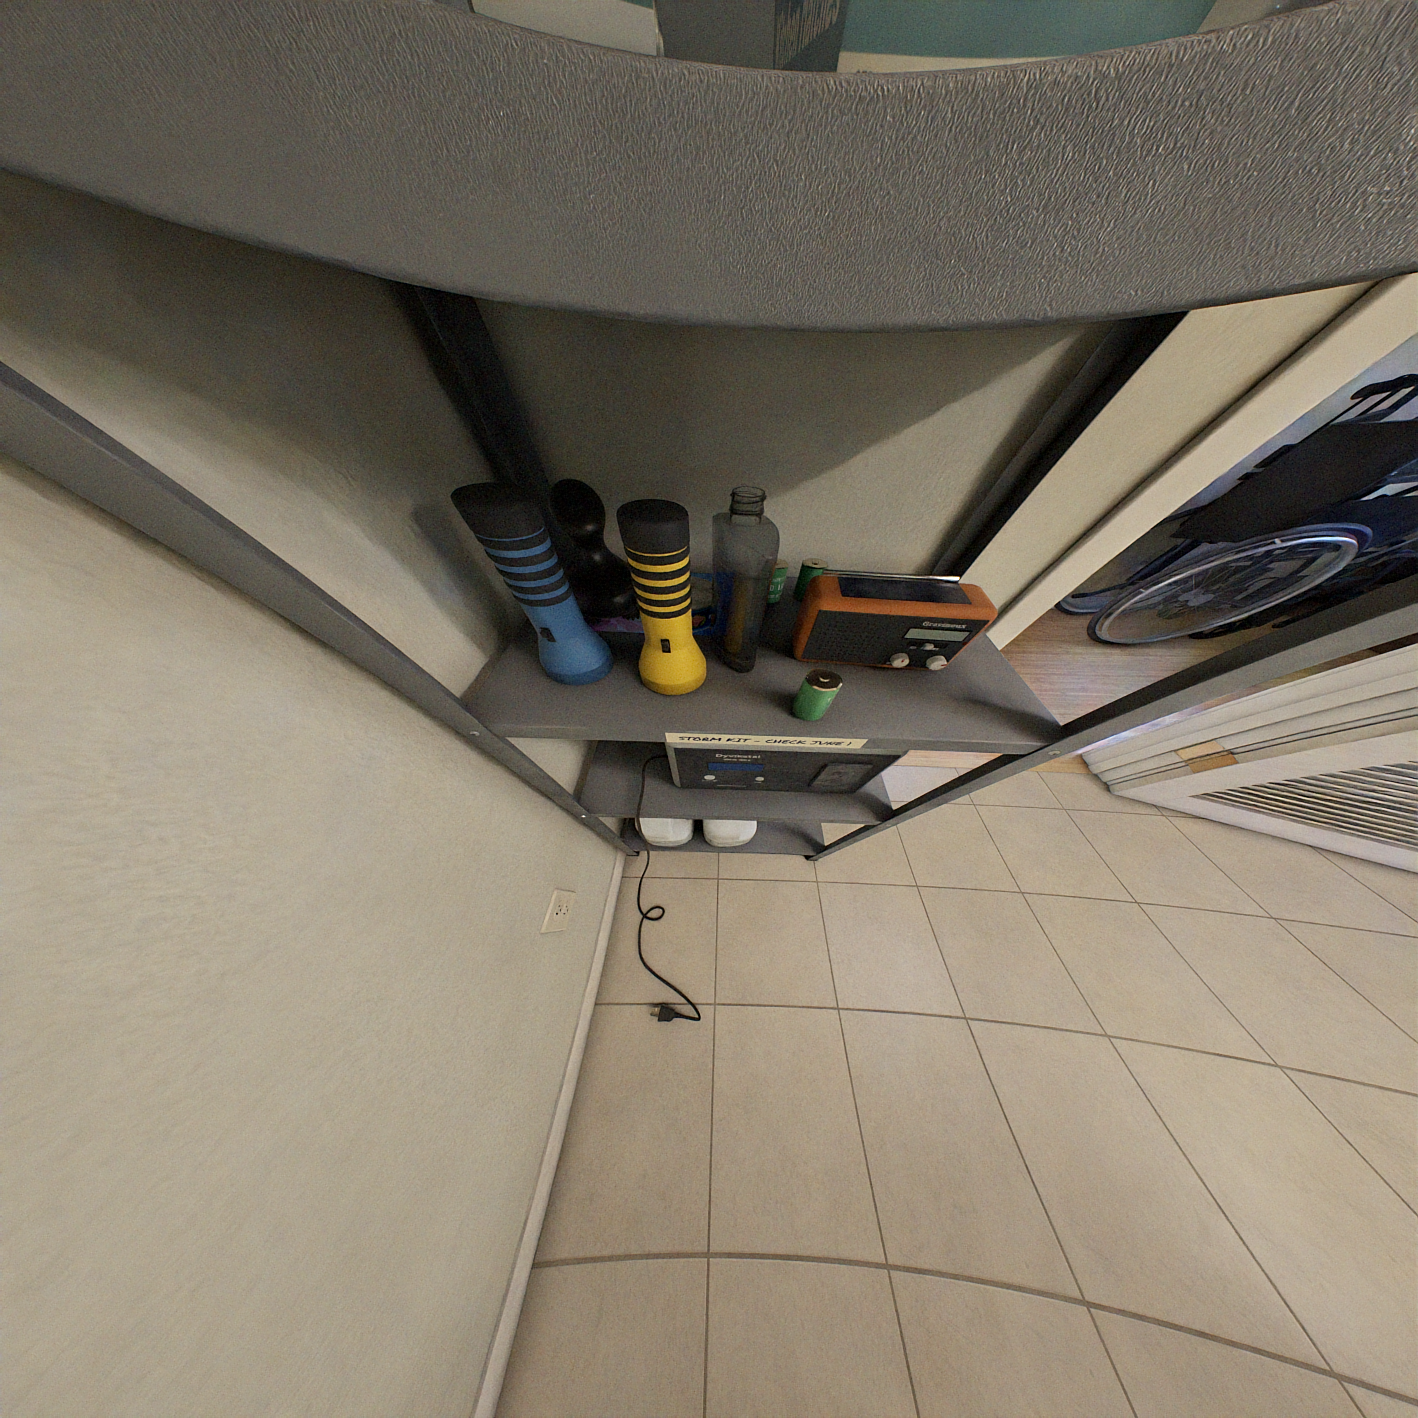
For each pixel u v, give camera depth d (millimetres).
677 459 413
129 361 185
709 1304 665
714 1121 758
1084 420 363
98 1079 190
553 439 402
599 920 879
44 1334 203
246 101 89
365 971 291
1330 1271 750
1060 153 89
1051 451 390
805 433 390
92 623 169
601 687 359
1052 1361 670
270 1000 238
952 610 318
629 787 652
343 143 90
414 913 326
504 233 95
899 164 88
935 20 117
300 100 88
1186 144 90
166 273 200
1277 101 89
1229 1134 817
